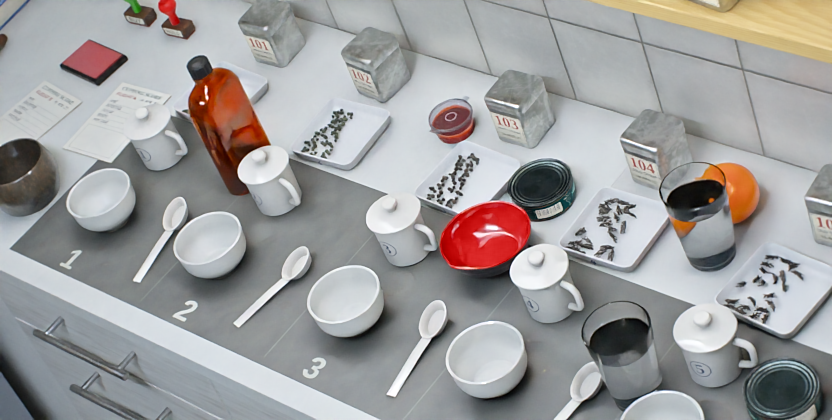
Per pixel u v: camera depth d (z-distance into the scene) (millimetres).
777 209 2404
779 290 2309
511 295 2441
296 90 2862
